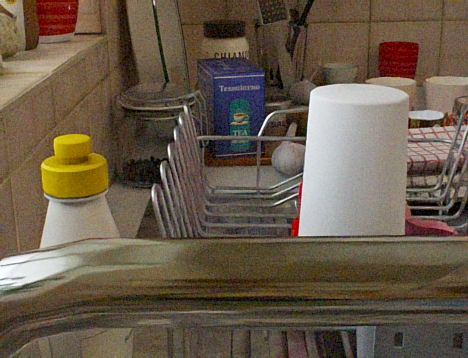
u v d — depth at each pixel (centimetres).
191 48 166.7
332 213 55.0
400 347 46.4
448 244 17.3
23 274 17.2
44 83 70.7
